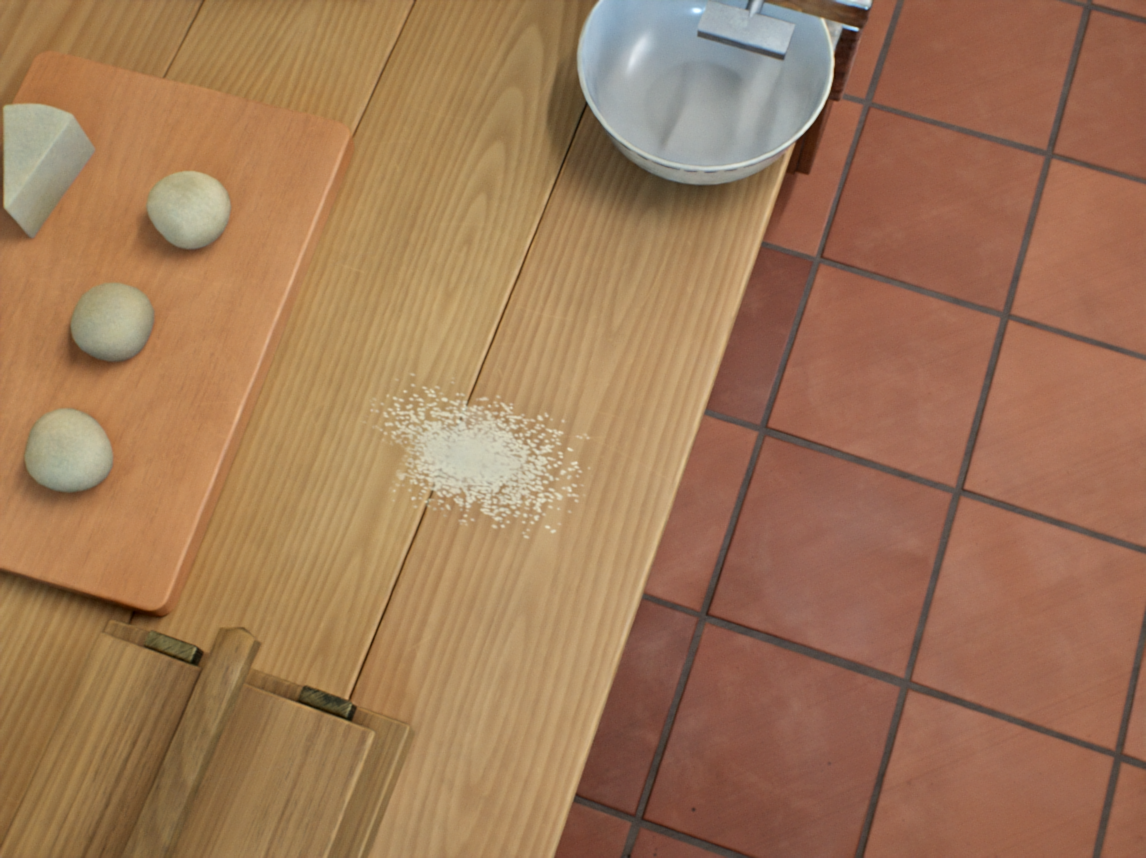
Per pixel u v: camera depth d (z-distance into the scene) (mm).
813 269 1826
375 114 991
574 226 957
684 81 984
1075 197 1852
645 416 909
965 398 1760
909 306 1805
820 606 1674
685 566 1694
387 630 865
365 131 986
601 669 854
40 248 935
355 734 786
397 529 887
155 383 900
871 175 1870
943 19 1952
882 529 1704
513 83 997
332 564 880
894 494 1719
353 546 884
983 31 1944
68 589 864
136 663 802
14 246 936
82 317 871
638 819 1596
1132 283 1809
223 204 910
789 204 1858
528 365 923
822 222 1848
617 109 965
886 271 1821
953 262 1823
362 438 908
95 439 851
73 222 941
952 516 1709
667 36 985
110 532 867
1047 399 1756
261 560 882
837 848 1579
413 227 959
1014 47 1934
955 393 1762
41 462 840
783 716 1631
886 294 1811
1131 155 1871
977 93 1910
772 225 1848
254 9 1023
